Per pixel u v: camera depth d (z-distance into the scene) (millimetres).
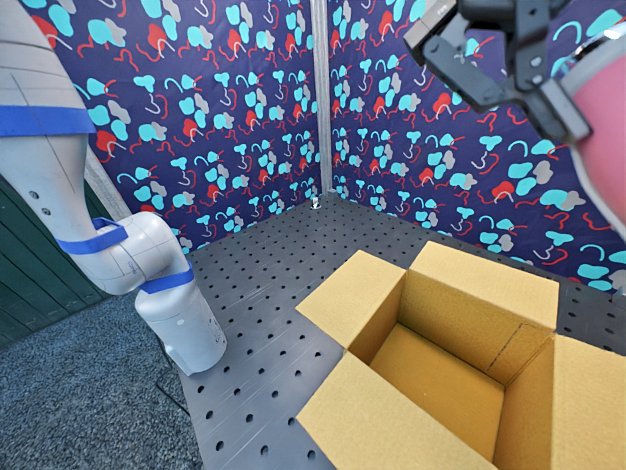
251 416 378
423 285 387
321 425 213
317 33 758
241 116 728
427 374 391
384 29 629
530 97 127
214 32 600
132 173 603
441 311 387
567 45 408
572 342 265
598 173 116
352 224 858
